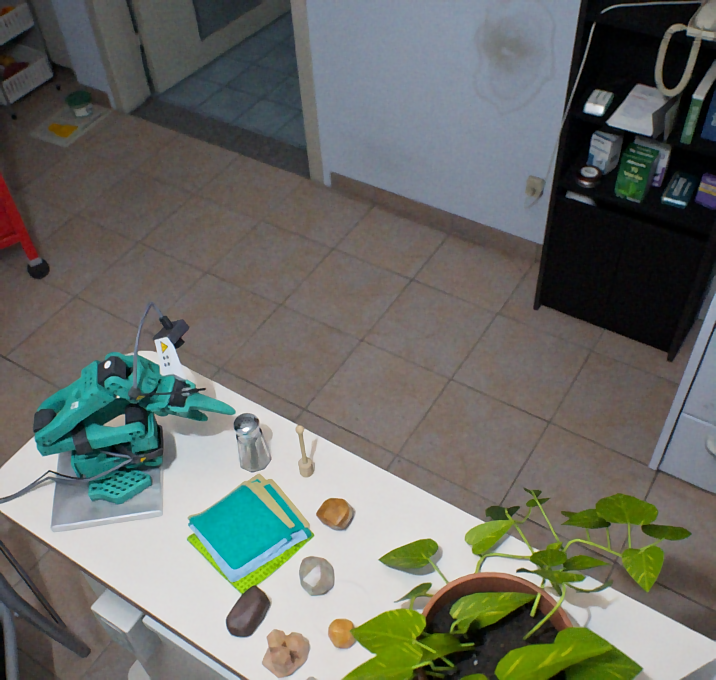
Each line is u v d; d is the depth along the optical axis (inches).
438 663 36.15
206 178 124.68
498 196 105.29
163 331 43.21
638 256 88.96
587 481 86.45
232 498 46.07
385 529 45.16
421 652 32.59
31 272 110.28
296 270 110.19
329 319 103.91
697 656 39.75
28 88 138.75
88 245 115.88
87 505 46.49
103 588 49.47
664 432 80.46
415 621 35.21
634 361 96.77
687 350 97.44
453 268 108.80
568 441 89.88
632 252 89.04
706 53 78.91
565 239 92.95
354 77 105.34
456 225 112.47
